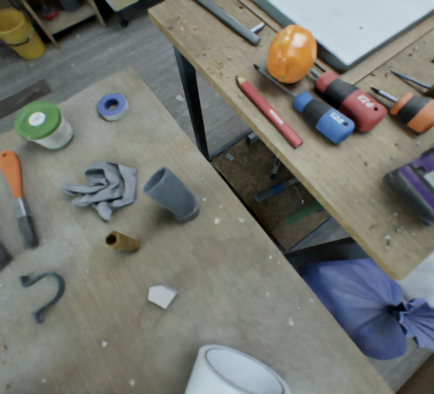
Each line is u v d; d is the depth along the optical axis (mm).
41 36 1511
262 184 879
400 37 349
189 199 303
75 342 302
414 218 264
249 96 320
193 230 346
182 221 345
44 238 348
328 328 300
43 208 363
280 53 277
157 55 1432
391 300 652
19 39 1316
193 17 380
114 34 1501
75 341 303
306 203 850
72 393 284
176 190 284
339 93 293
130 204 362
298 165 289
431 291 772
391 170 284
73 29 1525
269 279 321
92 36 1499
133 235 346
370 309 666
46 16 1384
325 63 336
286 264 327
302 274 900
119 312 313
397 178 262
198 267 329
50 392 285
